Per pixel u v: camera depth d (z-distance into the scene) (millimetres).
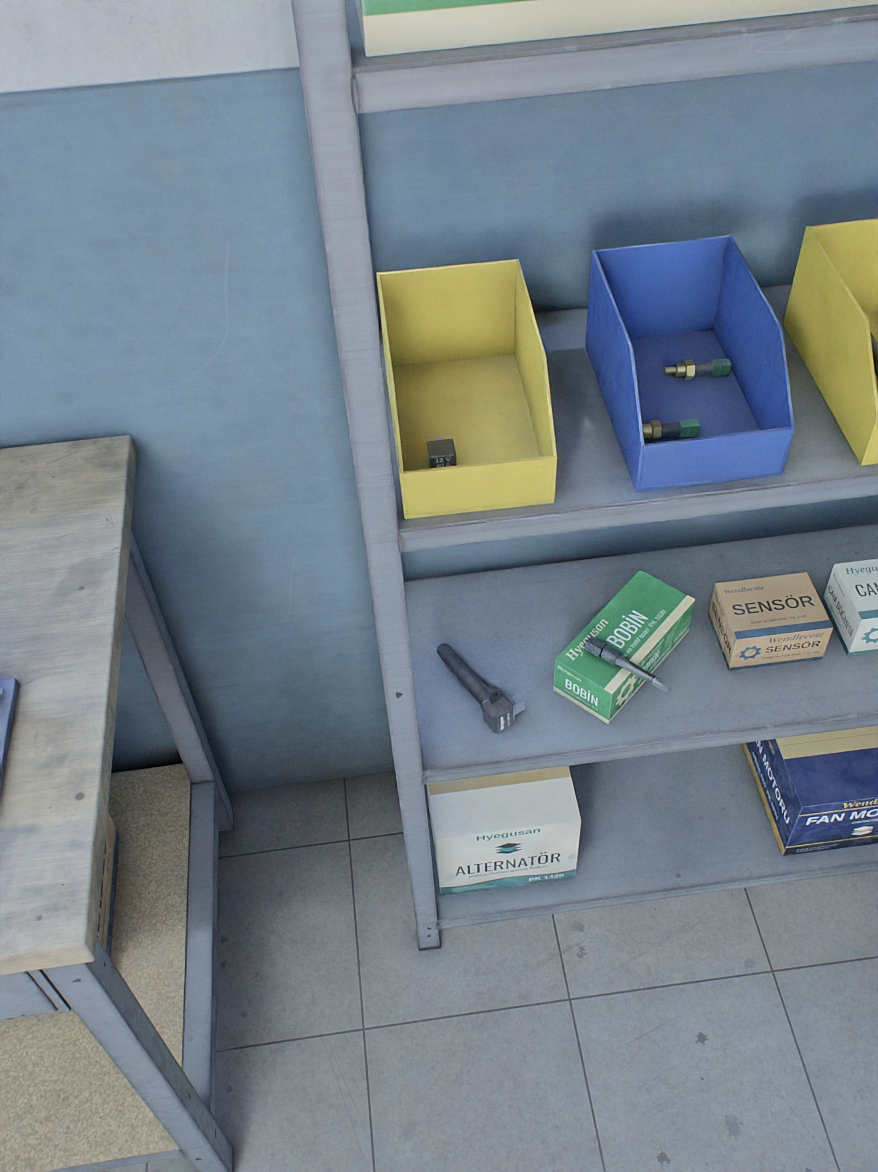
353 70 756
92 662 1152
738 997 1776
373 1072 1721
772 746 1802
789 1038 1732
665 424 1146
